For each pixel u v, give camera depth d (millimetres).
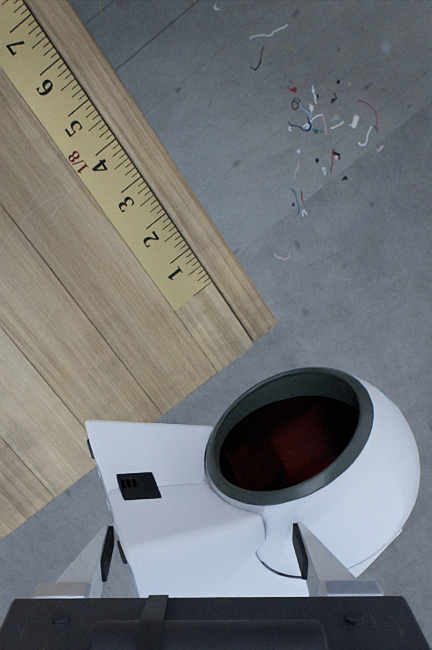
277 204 1312
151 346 454
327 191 1316
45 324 441
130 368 457
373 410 299
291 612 218
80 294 438
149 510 304
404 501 310
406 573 1626
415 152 1314
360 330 1416
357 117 1280
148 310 446
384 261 1375
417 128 1300
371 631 207
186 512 303
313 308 1388
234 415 344
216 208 1300
